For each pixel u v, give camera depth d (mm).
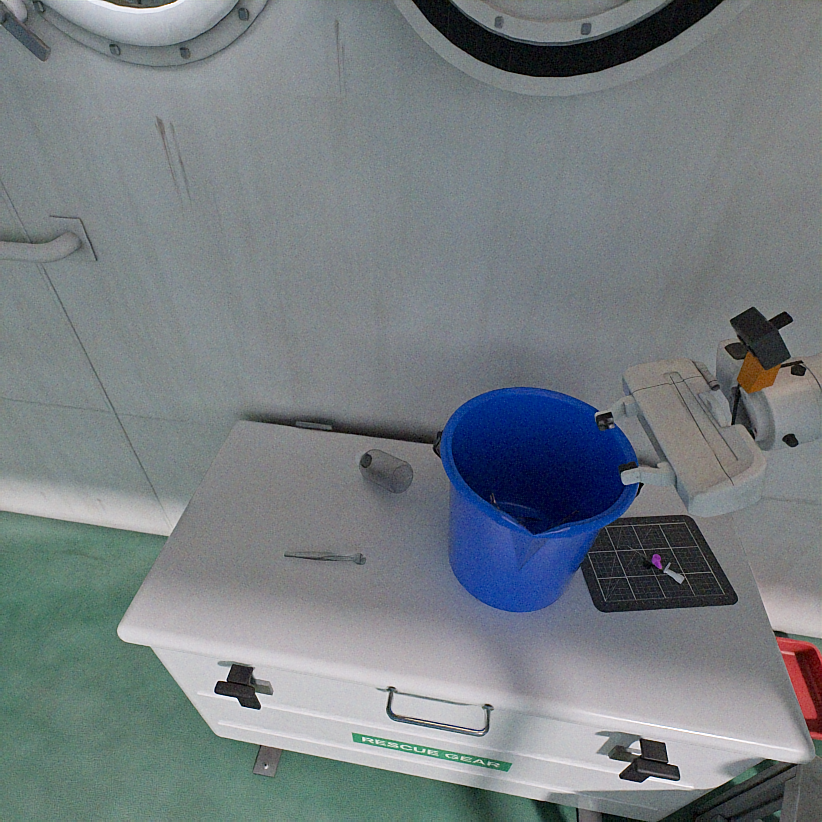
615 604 845
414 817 1128
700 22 491
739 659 787
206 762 1197
